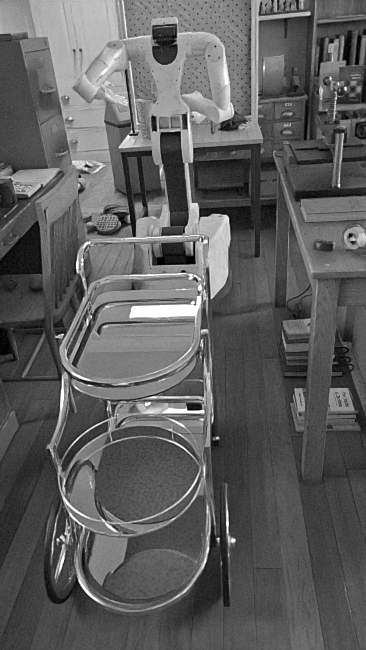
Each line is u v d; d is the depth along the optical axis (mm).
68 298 2010
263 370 2234
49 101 2633
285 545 1500
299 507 1609
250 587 1400
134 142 3063
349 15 3421
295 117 3387
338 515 1574
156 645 1292
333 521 1557
